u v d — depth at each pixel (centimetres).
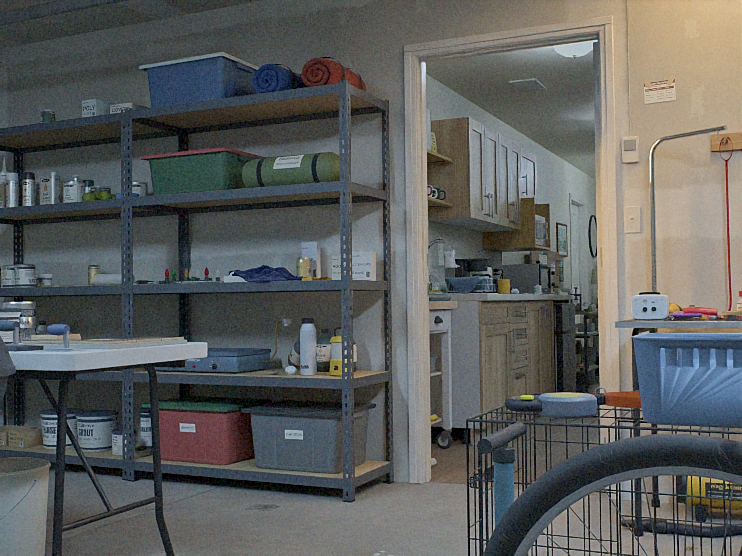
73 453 452.3
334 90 385.7
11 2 456.1
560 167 980.9
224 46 468.2
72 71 513.0
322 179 394.8
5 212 469.6
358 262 417.1
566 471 130.6
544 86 650.1
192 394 472.7
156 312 483.9
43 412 467.4
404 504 373.6
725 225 361.8
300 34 448.7
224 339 464.7
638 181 376.8
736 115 360.8
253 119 453.5
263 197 430.6
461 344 528.6
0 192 485.7
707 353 165.3
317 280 387.5
